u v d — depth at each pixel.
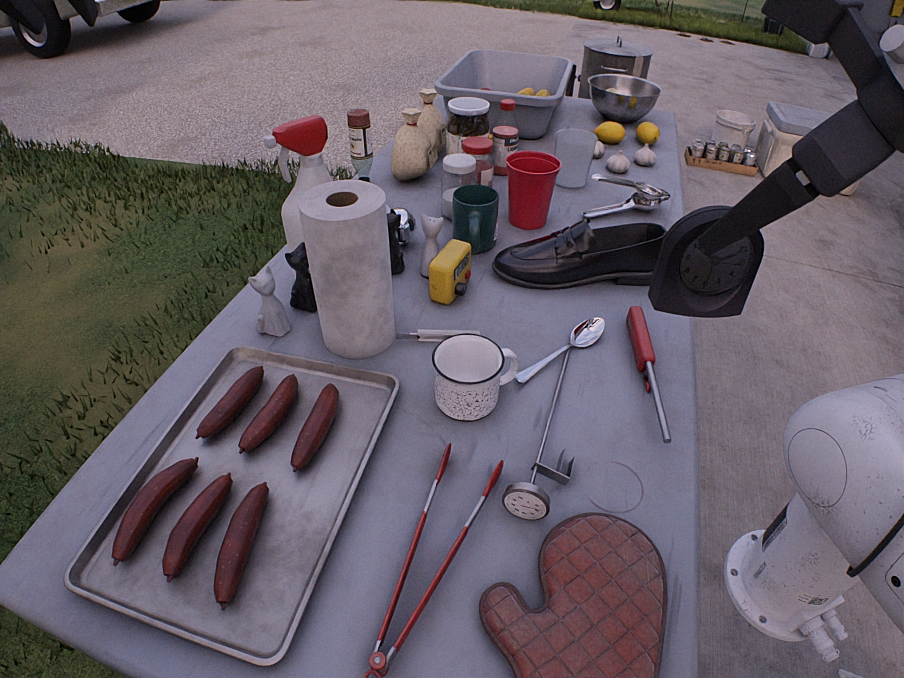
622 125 1.526
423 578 0.547
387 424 0.697
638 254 0.888
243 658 0.464
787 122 2.756
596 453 0.669
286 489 0.620
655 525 0.595
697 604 0.529
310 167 0.784
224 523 0.584
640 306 0.890
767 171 2.986
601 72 2.354
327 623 0.509
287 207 0.808
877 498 0.289
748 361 1.863
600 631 0.483
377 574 0.549
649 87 1.543
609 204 1.153
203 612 0.509
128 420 0.689
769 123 2.969
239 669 0.472
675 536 0.584
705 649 1.149
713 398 1.730
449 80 1.442
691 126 3.634
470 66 1.626
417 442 0.677
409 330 0.834
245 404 0.696
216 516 0.590
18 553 0.539
